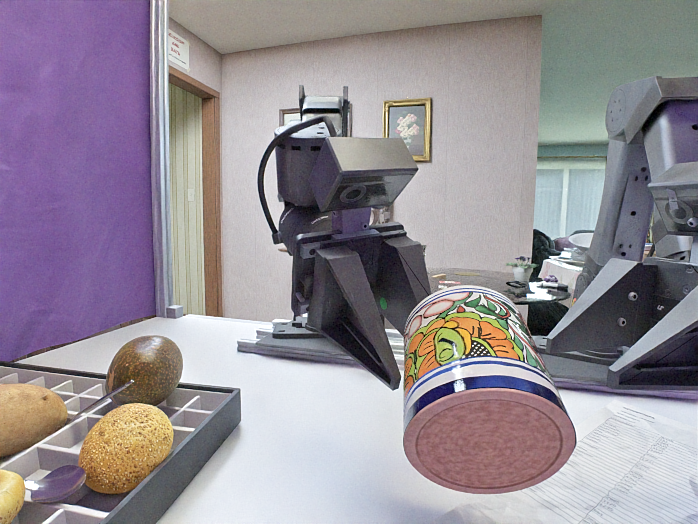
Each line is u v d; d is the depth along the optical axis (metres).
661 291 0.259
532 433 0.169
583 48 2.783
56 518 0.231
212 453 0.350
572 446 0.169
